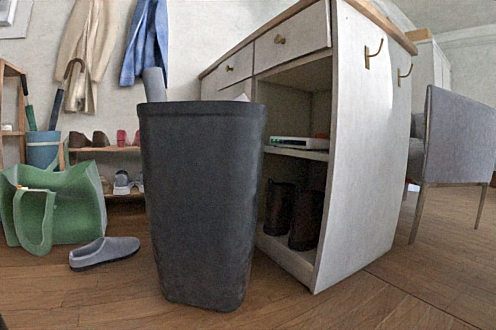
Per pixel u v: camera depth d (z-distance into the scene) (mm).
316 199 629
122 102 1188
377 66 551
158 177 427
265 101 818
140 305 475
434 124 726
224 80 1016
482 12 1769
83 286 497
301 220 628
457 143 750
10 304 344
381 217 681
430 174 758
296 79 741
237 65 890
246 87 823
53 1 854
